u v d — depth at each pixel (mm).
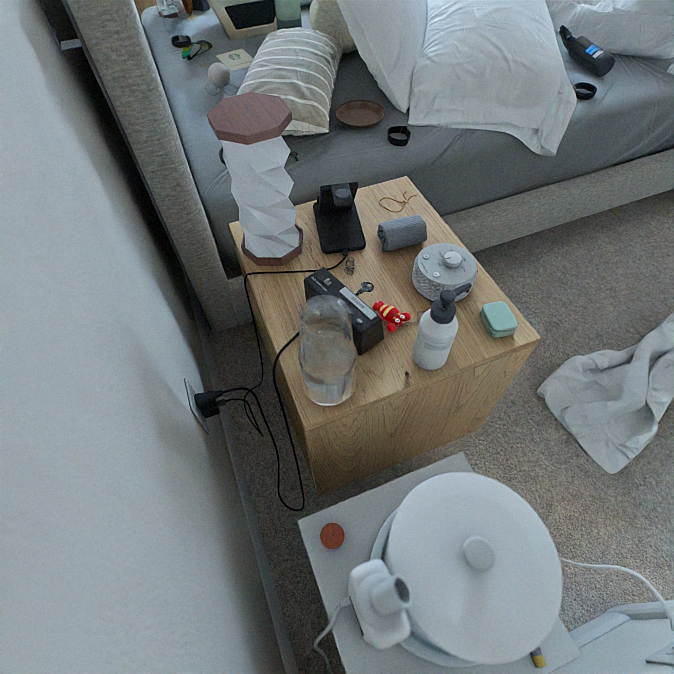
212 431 908
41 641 195
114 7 611
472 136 1205
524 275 1509
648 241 1595
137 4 1938
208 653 415
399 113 1285
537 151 1256
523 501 451
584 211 1486
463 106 1241
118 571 289
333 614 579
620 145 1402
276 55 1241
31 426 244
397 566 418
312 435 673
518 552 420
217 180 1110
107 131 847
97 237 515
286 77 1171
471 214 1315
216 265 1059
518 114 1236
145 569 334
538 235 1626
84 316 385
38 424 252
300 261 837
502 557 418
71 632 218
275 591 948
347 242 848
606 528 1029
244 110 648
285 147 687
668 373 1228
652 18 1355
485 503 448
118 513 319
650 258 1544
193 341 1091
